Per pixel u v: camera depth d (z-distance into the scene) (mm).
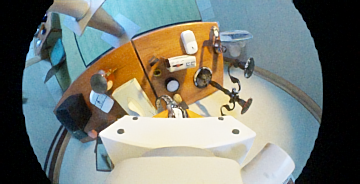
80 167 213
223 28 675
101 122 391
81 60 661
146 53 312
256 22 292
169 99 168
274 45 253
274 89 329
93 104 329
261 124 244
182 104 457
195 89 470
